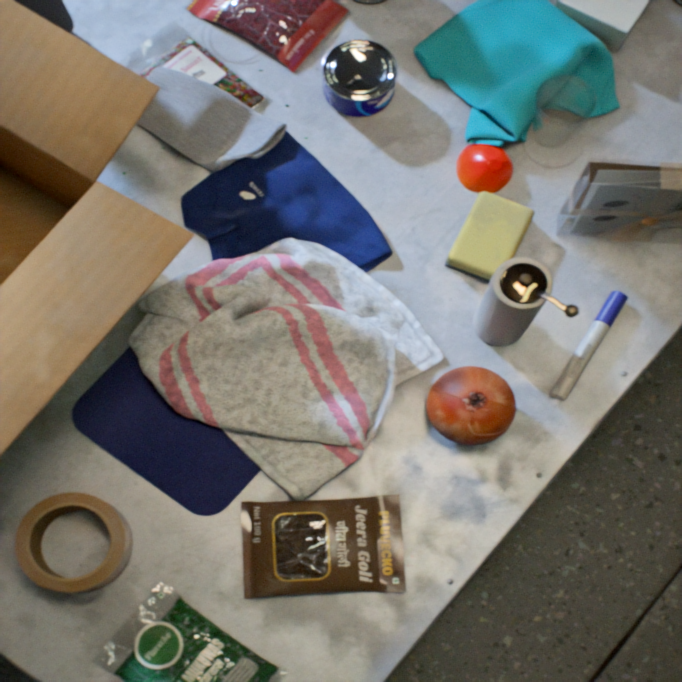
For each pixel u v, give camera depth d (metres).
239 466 1.176
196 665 1.103
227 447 1.181
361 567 1.133
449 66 1.288
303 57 1.298
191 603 1.143
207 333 1.144
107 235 1.036
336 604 1.144
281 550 1.136
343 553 1.132
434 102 1.288
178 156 1.268
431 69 1.289
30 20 1.069
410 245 1.243
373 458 1.182
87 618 1.138
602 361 1.212
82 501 1.120
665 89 1.295
